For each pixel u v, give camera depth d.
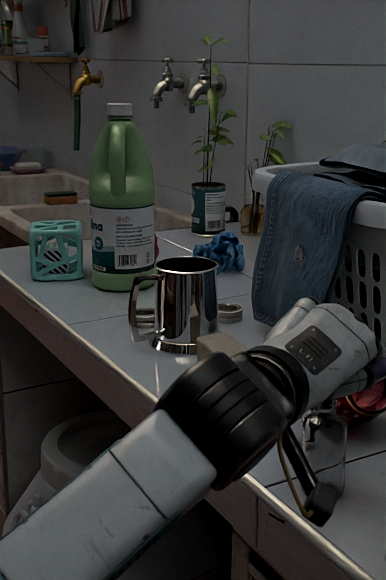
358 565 0.623
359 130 1.497
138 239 1.298
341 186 0.993
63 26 2.935
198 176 2.204
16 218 2.215
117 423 1.560
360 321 0.666
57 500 0.486
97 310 1.227
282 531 0.696
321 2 1.546
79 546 0.474
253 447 0.509
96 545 0.475
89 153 2.892
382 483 0.738
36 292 1.319
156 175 2.435
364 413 0.784
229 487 0.771
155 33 2.312
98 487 0.490
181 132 2.256
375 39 1.431
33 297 1.289
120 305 1.251
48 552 0.471
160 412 0.523
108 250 1.298
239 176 2.017
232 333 1.126
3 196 2.958
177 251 1.598
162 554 1.382
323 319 0.651
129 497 0.490
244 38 1.915
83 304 1.256
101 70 2.690
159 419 0.518
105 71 2.663
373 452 0.794
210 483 0.510
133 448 0.503
